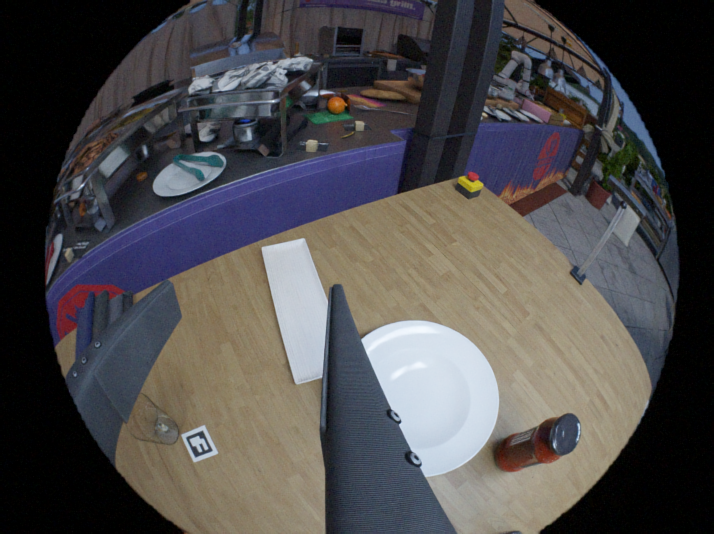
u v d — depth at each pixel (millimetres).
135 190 683
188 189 659
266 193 809
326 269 678
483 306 649
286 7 2175
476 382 486
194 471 337
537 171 2316
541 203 2570
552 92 2562
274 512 320
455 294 666
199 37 1884
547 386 512
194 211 691
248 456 386
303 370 503
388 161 1017
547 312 653
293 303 598
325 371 59
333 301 87
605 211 2907
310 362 516
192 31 1747
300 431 433
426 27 3298
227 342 526
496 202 967
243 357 511
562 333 610
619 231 2449
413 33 3331
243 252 687
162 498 255
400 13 2834
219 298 591
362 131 1007
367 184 1040
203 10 1487
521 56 1845
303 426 440
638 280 2029
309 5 2208
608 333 614
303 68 769
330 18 2620
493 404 446
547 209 2522
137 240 612
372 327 589
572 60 3176
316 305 601
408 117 1188
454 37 625
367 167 980
